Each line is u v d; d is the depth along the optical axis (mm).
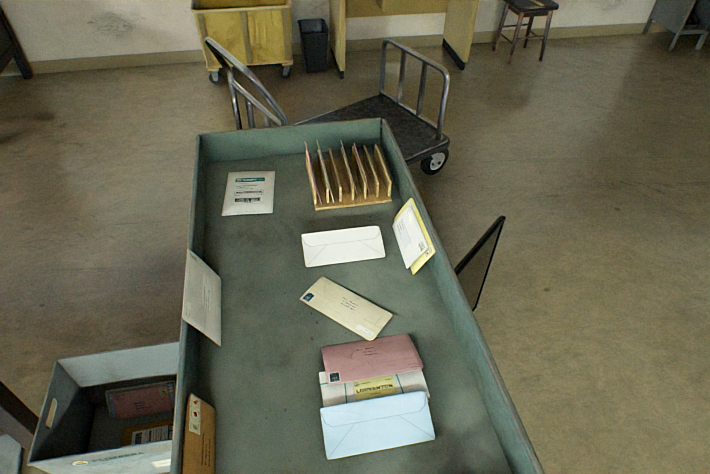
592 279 2349
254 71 3884
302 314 1275
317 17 3940
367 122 1764
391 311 1286
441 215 2668
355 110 2900
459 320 1200
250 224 1520
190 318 1120
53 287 2260
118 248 2449
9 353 2003
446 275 1257
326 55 3786
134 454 1382
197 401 1017
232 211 1551
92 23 3644
